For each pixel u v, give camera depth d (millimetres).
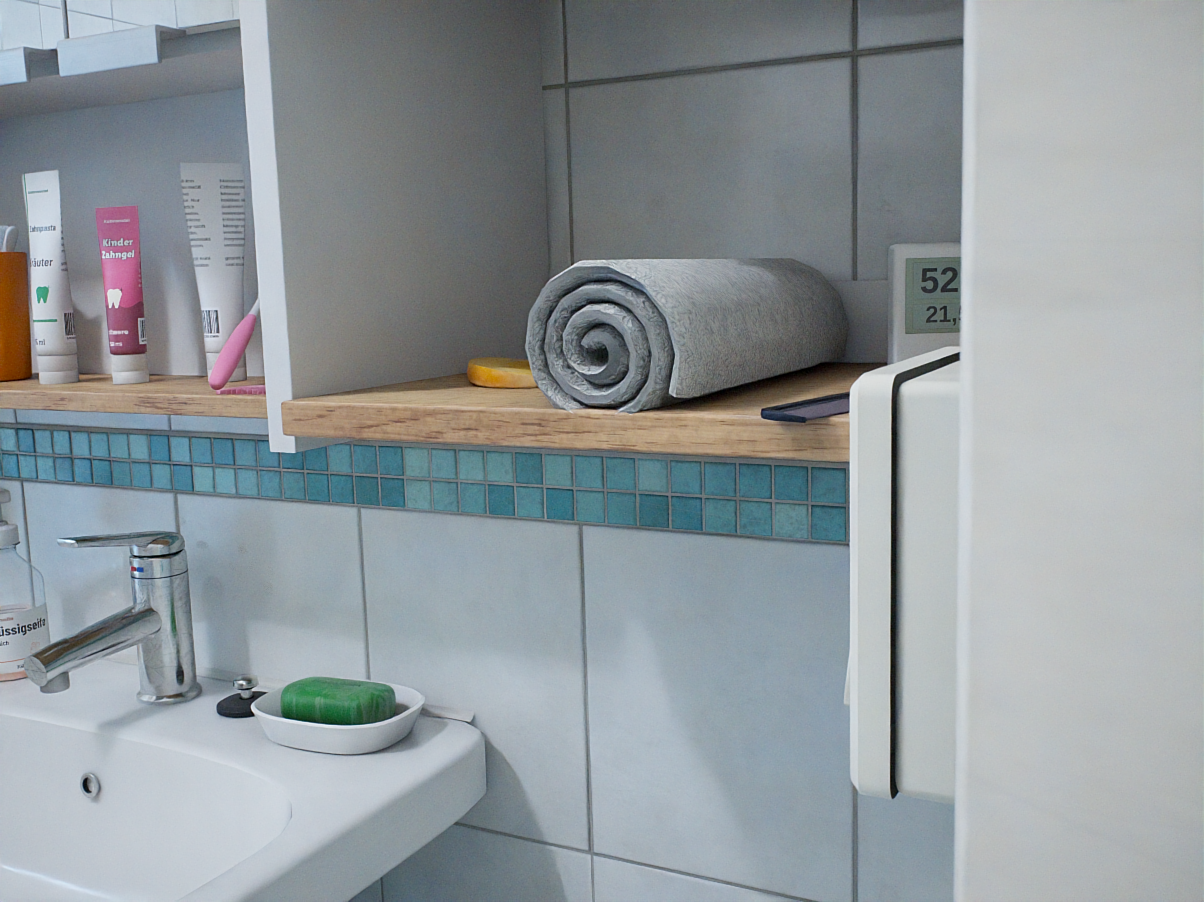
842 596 781
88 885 937
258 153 605
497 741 925
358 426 587
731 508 809
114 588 1101
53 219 938
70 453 1103
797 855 822
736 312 564
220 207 915
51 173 934
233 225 918
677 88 785
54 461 1116
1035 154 89
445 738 895
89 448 1091
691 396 518
